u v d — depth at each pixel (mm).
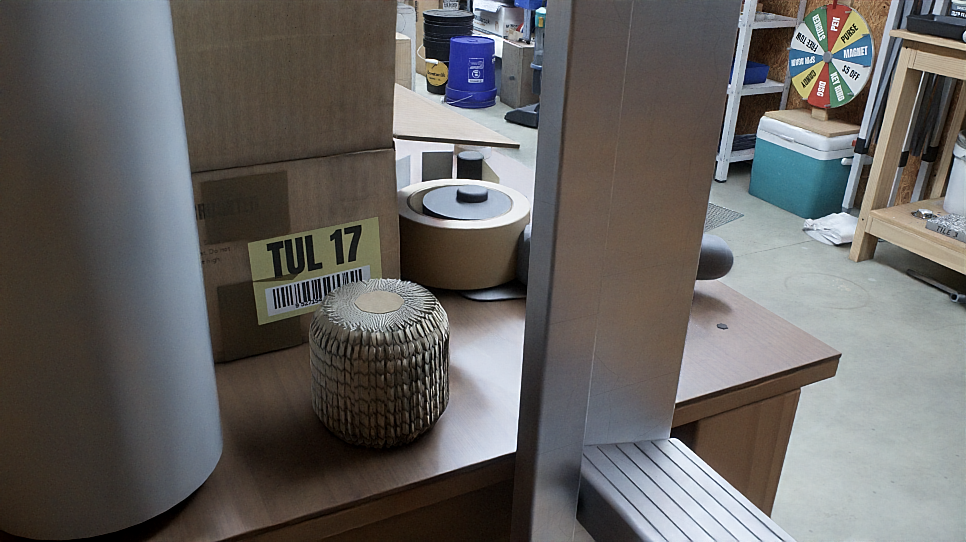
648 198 359
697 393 486
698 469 409
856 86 3120
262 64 432
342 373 404
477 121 4454
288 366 496
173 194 325
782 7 3597
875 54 3231
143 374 331
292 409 456
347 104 468
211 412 381
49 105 273
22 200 281
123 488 343
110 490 340
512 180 825
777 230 3168
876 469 1858
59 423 320
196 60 414
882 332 2451
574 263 317
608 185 309
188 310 347
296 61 441
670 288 389
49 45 267
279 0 421
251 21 418
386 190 508
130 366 326
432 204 606
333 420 420
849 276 2807
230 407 455
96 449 330
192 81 418
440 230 567
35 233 287
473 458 423
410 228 578
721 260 585
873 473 1845
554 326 325
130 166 300
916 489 1800
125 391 328
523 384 350
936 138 3021
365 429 414
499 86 4956
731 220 3237
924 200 2948
